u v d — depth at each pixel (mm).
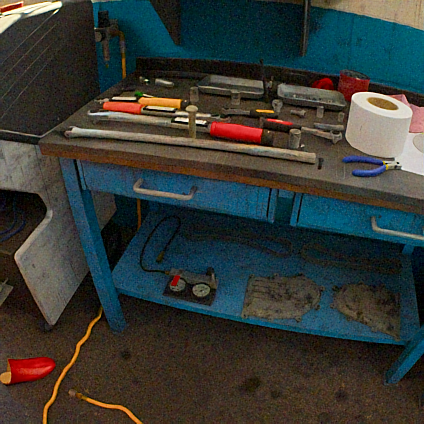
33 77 889
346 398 1125
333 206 758
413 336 1059
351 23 1020
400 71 1062
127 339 1339
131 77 1197
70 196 953
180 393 1164
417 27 950
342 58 1101
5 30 723
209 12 1120
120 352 1289
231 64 1175
